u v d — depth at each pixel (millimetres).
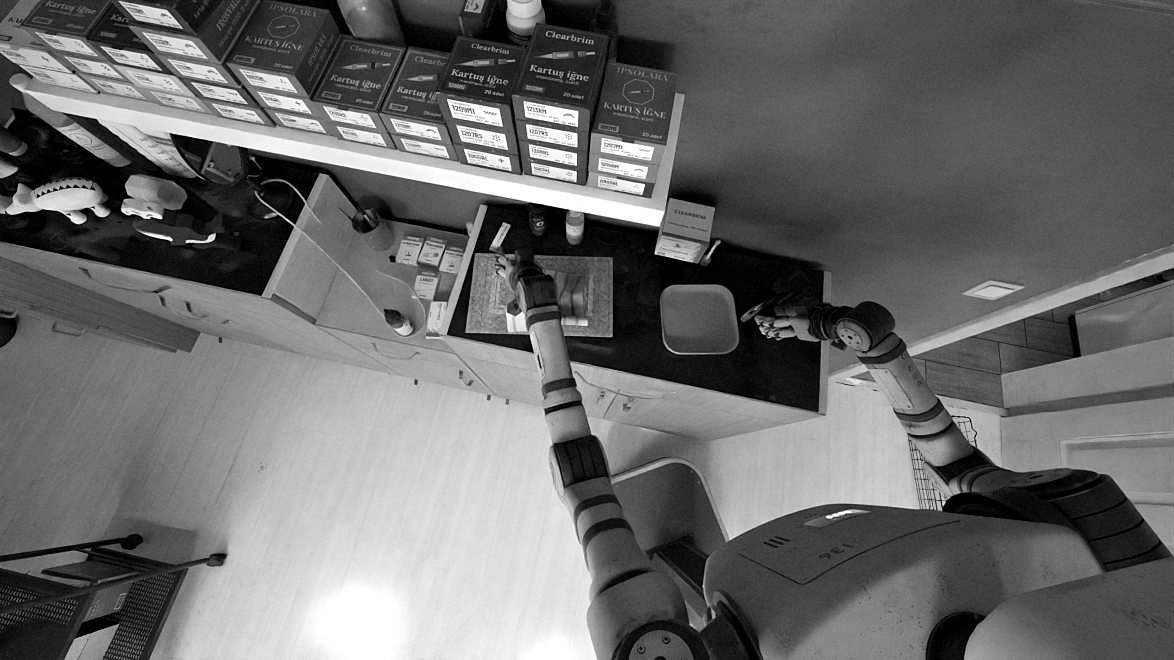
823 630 333
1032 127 652
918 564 348
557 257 1075
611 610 437
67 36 595
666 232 896
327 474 1813
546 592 1694
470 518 1771
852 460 1867
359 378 1940
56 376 1919
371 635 1640
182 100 670
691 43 639
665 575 469
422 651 1627
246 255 1066
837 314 771
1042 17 521
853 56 609
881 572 349
